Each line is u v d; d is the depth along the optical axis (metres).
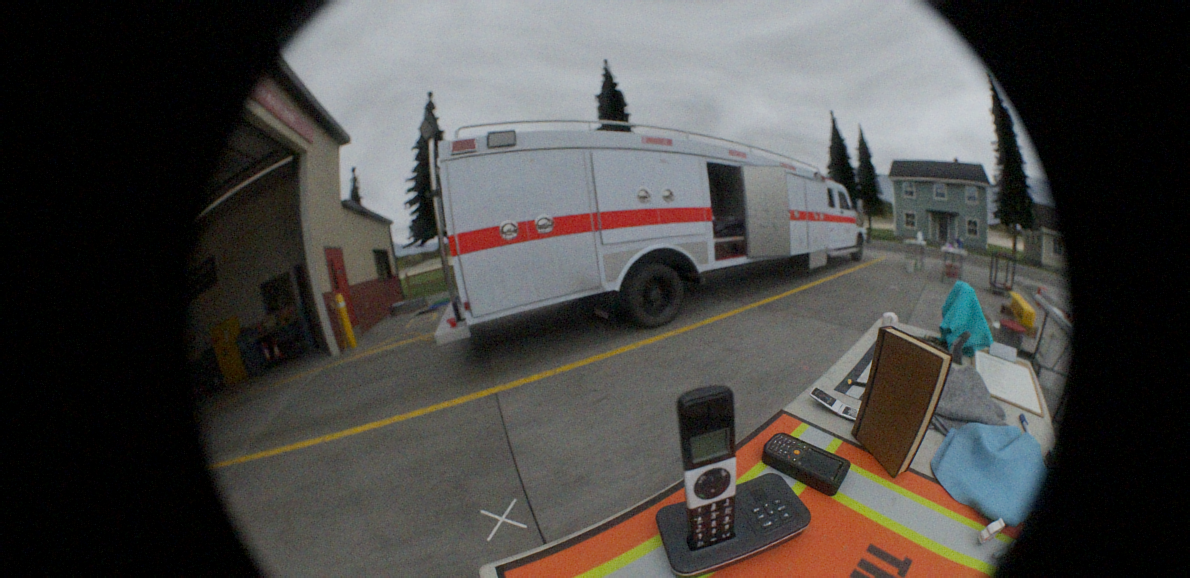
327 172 3.358
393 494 1.045
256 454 0.946
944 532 0.130
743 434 1.376
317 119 2.397
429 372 2.590
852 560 0.167
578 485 1.189
